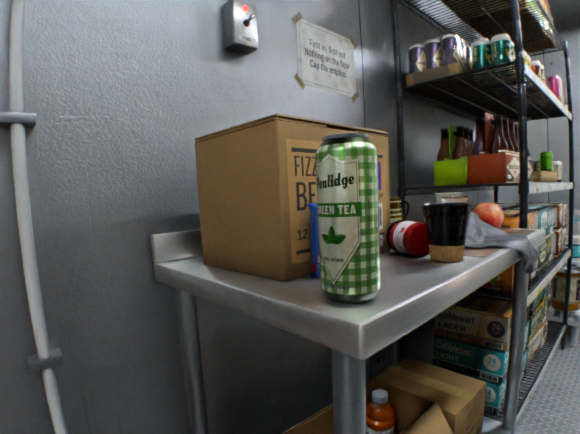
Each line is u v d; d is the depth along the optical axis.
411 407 0.892
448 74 1.194
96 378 0.678
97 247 0.675
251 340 0.946
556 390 1.536
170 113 0.765
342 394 0.402
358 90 1.220
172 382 0.794
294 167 0.521
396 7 1.269
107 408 0.693
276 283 0.513
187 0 0.772
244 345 0.931
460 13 1.436
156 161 0.749
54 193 0.618
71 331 0.645
